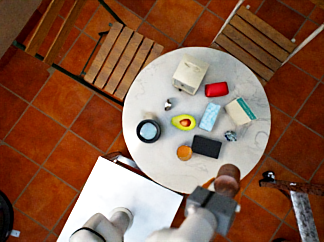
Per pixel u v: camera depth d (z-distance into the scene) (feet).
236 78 4.291
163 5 6.798
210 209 2.504
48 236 6.559
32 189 6.608
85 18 6.792
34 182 6.616
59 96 6.708
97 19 6.791
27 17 6.452
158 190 4.816
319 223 6.535
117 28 5.184
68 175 6.618
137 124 4.266
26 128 6.676
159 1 6.803
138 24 6.782
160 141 4.252
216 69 4.299
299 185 5.511
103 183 4.828
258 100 4.273
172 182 4.221
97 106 6.691
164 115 4.270
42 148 6.651
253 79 4.288
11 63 6.751
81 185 6.605
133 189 4.820
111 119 6.674
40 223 6.572
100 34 6.604
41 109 6.695
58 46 4.438
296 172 6.591
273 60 5.138
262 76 5.125
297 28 6.751
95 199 4.816
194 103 4.276
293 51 5.238
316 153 6.611
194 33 6.761
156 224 4.789
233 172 3.052
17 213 6.585
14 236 6.562
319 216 6.542
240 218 6.547
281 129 6.640
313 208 6.550
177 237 2.189
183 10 6.791
